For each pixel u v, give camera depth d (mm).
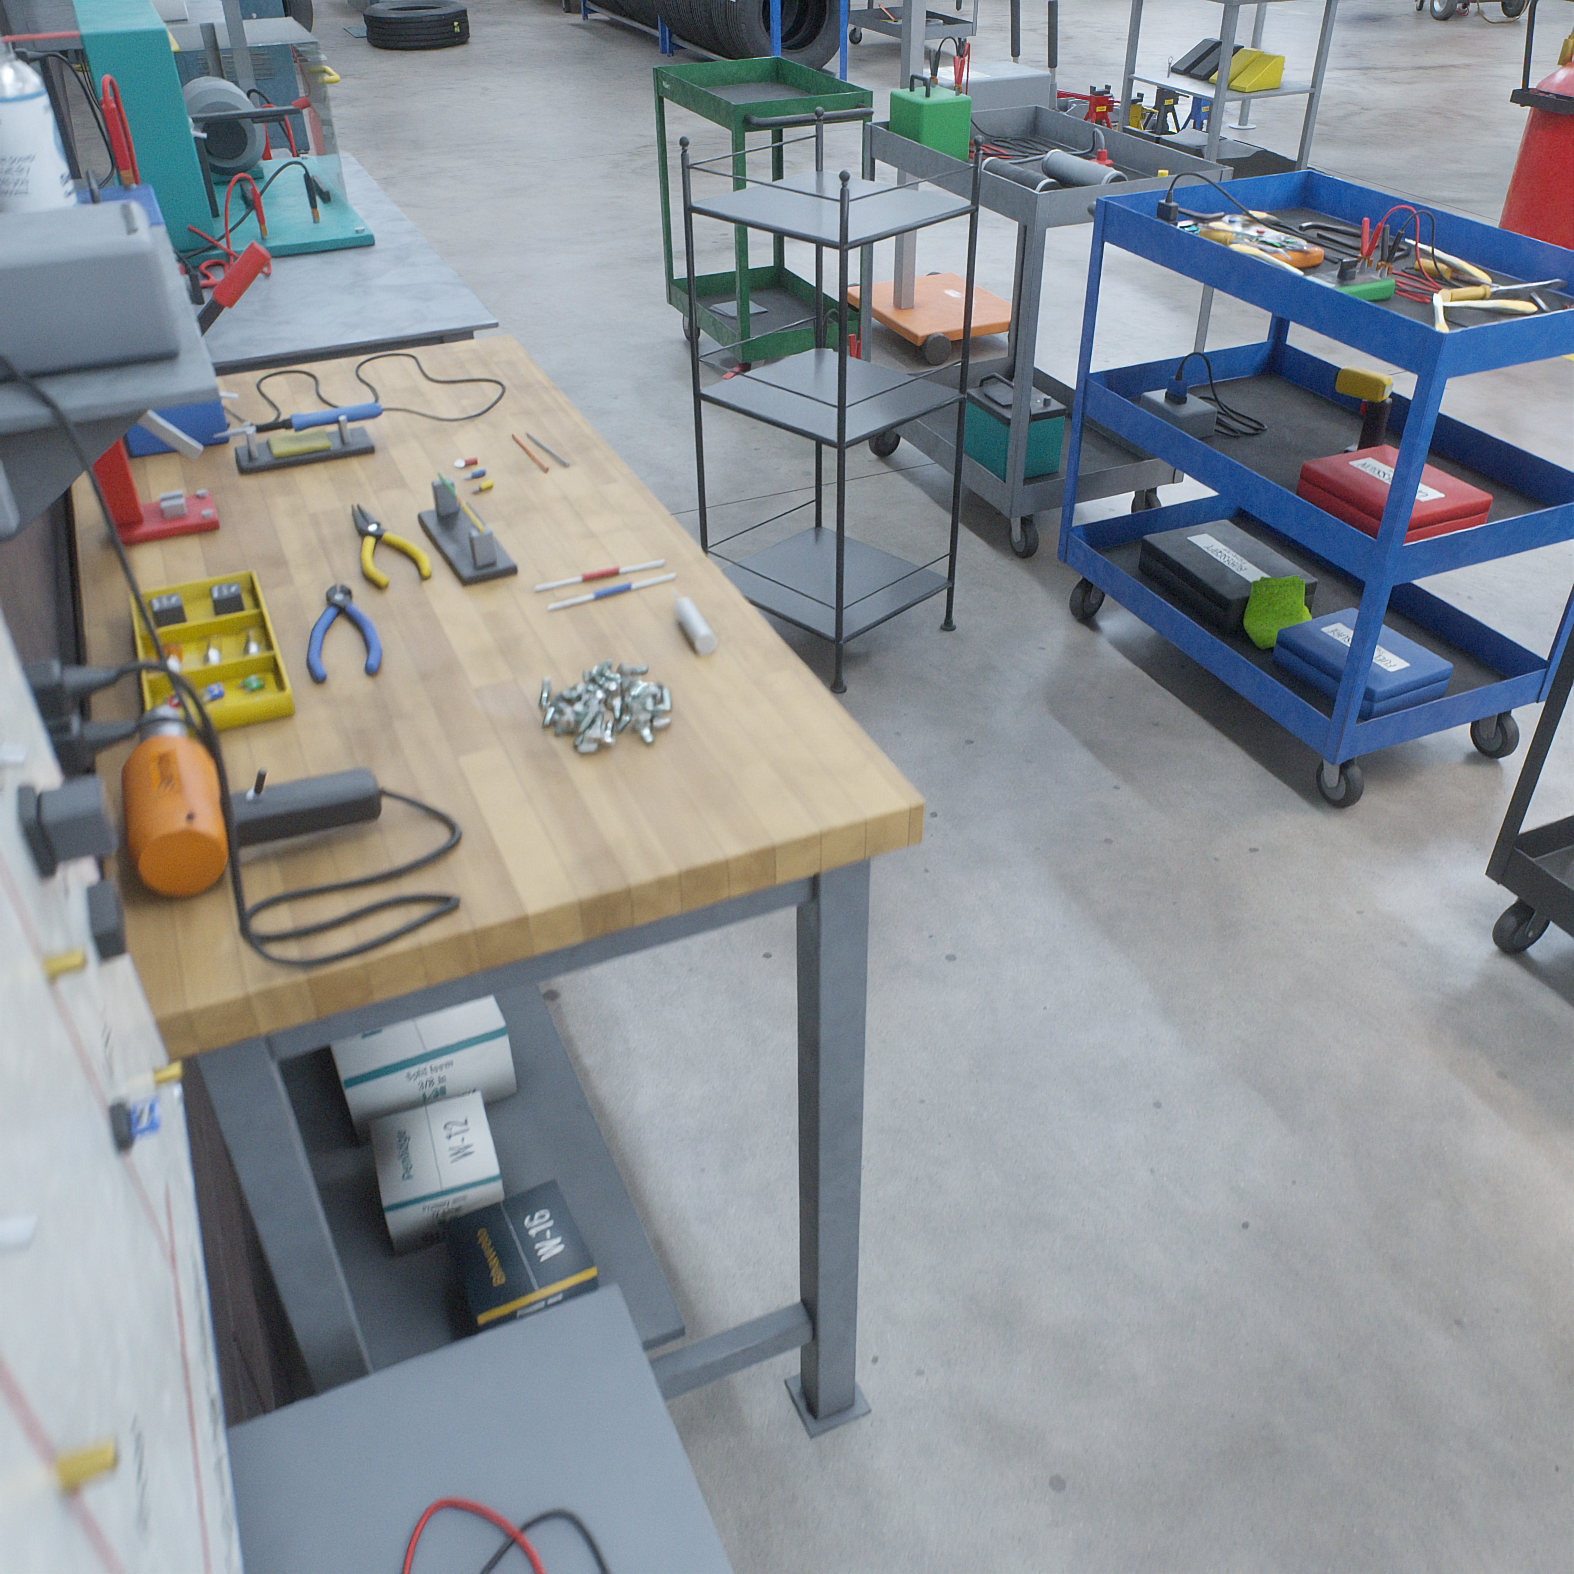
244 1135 1090
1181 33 10091
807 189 2786
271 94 7079
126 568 1036
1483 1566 1538
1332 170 6716
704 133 7534
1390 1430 1664
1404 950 2332
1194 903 2433
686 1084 2112
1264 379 3121
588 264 5582
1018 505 3364
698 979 2294
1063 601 3310
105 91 2059
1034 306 3090
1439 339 2098
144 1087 786
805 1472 1631
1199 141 6468
